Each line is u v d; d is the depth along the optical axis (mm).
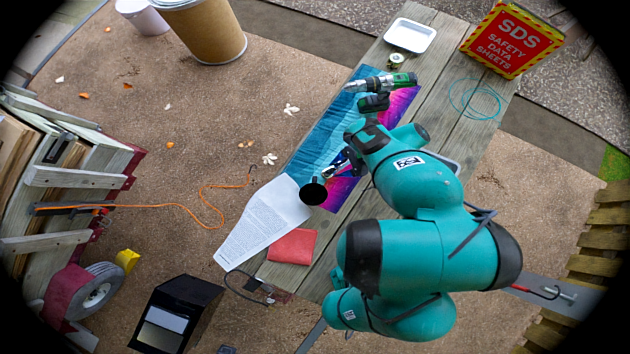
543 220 1770
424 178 338
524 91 1958
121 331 1651
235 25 1751
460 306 1673
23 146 862
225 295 1701
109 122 1927
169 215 1799
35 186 878
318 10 2097
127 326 1658
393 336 347
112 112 1942
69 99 1971
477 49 1005
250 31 2093
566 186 1813
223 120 1920
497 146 1871
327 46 2060
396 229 319
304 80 1972
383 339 1641
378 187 424
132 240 1768
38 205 954
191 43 1725
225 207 1806
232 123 1915
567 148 1898
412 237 307
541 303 425
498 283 292
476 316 1658
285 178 971
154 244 1763
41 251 1093
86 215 1188
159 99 1956
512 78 1018
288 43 2068
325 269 914
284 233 927
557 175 1828
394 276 298
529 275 497
